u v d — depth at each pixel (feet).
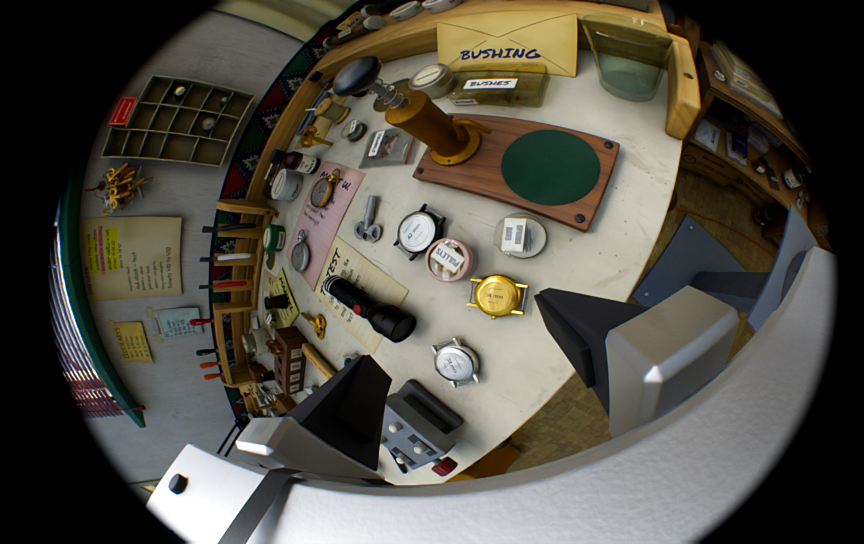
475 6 0.343
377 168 0.789
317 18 0.549
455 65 0.570
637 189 0.402
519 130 0.492
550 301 0.179
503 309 0.547
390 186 0.757
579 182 0.436
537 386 0.546
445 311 0.672
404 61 0.725
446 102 0.633
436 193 0.669
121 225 0.488
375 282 0.802
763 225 1.223
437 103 0.650
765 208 1.006
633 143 0.383
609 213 0.447
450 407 0.679
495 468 2.891
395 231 0.750
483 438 0.624
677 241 2.228
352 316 0.874
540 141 0.466
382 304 0.701
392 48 0.639
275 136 1.126
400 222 0.739
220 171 1.011
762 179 0.667
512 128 0.500
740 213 1.517
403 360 0.760
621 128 0.389
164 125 0.431
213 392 1.593
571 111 0.447
